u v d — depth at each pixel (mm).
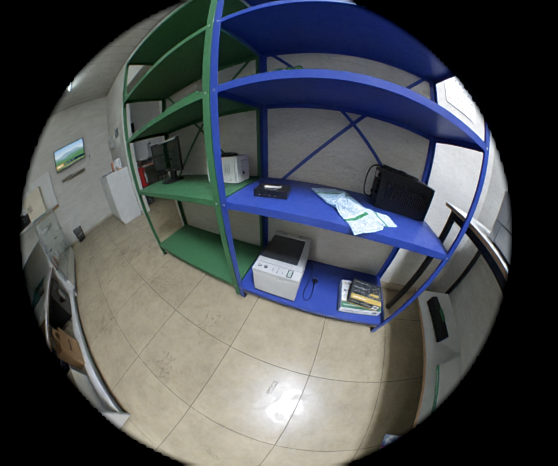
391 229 370
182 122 704
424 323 355
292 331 705
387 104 248
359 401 282
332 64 323
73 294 483
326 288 807
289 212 449
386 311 701
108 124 1190
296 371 507
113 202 1524
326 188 638
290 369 520
